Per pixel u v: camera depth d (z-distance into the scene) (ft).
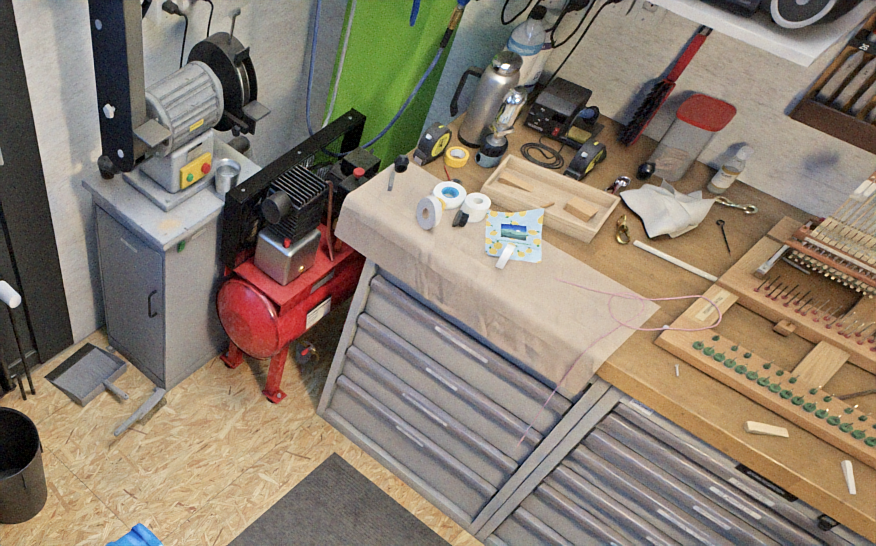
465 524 8.010
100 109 6.241
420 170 6.472
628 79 6.566
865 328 5.393
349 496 8.246
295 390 8.994
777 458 5.071
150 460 8.458
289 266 7.156
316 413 8.813
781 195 6.295
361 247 6.496
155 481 8.320
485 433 7.032
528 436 6.561
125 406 8.831
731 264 5.943
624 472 6.172
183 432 8.659
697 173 6.459
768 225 6.154
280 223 6.965
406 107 7.646
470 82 7.555
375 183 6.391
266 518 8.091
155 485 8.294
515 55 6.113
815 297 5.777
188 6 6.871
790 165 6.138
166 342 8.100
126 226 7.200
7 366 7.947
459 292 5.999
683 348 5.423
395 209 6.232
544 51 6.647
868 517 4.874
